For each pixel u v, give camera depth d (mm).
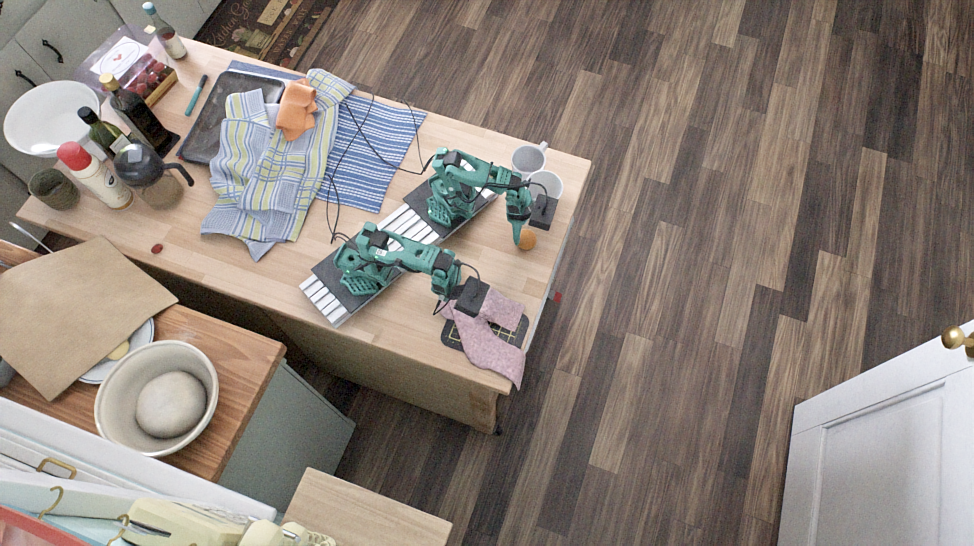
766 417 2272
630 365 2348
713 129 2800
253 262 1527
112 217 1575
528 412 2271
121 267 1501
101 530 629
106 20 2436
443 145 1675
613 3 3112
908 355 1646
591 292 2468
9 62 2124
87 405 1350
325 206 1594
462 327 1450
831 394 2017
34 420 1190
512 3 3105
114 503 697
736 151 2753
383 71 2919
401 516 1200
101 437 1220
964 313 2447
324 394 2291
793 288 2484
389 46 2982
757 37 3029
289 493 1806
